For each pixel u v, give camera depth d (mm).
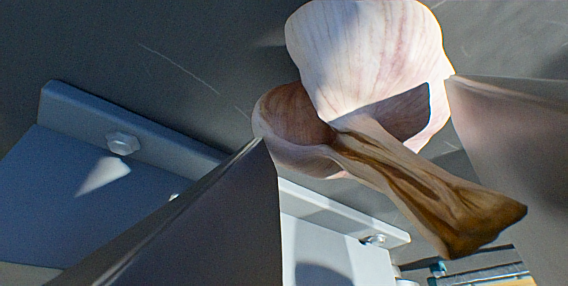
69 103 95
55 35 84
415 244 229
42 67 93
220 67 94
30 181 93
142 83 98
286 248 151
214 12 79
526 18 81
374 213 182
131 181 115
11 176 91
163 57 90
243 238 52
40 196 93
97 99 101
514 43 87
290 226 162
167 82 98
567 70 95
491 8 78
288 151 68
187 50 88
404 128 63
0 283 100
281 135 71
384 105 60
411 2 59
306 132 72
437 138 123
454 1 77
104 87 100
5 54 89
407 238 202
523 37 85
